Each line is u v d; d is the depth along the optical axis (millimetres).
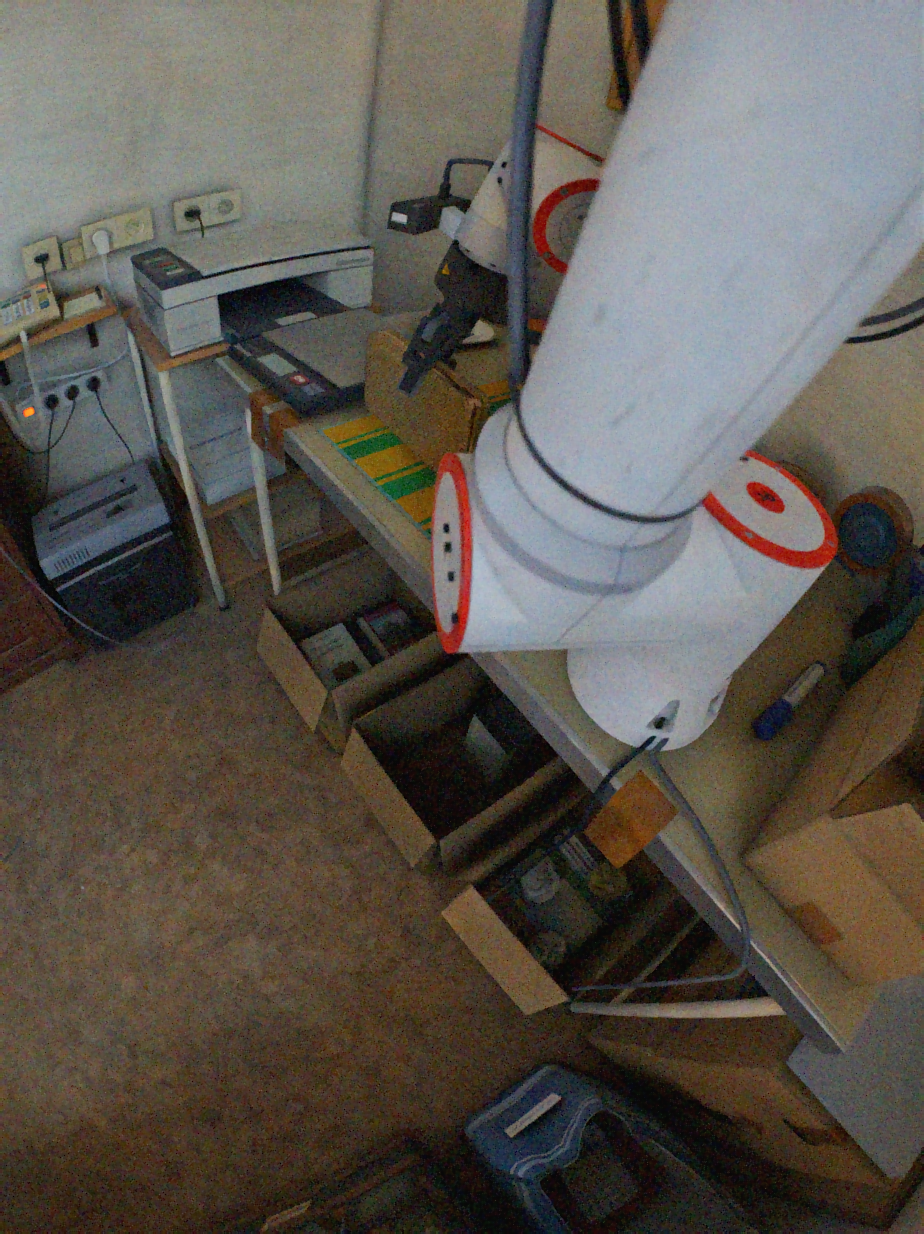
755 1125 458
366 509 554
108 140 644
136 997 816
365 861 1061
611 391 153
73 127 567
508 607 273
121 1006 797
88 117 570
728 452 161
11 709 1127
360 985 910
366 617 1291
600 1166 572
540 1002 748
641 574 232
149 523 1098
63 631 1126
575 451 184
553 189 259
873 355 504
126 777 1087
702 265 101
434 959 957
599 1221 535
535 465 208
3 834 944
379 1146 713
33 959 803
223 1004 845
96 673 1227
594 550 222
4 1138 525
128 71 531
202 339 824
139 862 983
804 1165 391
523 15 509
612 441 169
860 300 92
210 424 1285
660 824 387
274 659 1100
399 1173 539
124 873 963
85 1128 611
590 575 228
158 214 864
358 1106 761
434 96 776
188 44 548
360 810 1125
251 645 1334
